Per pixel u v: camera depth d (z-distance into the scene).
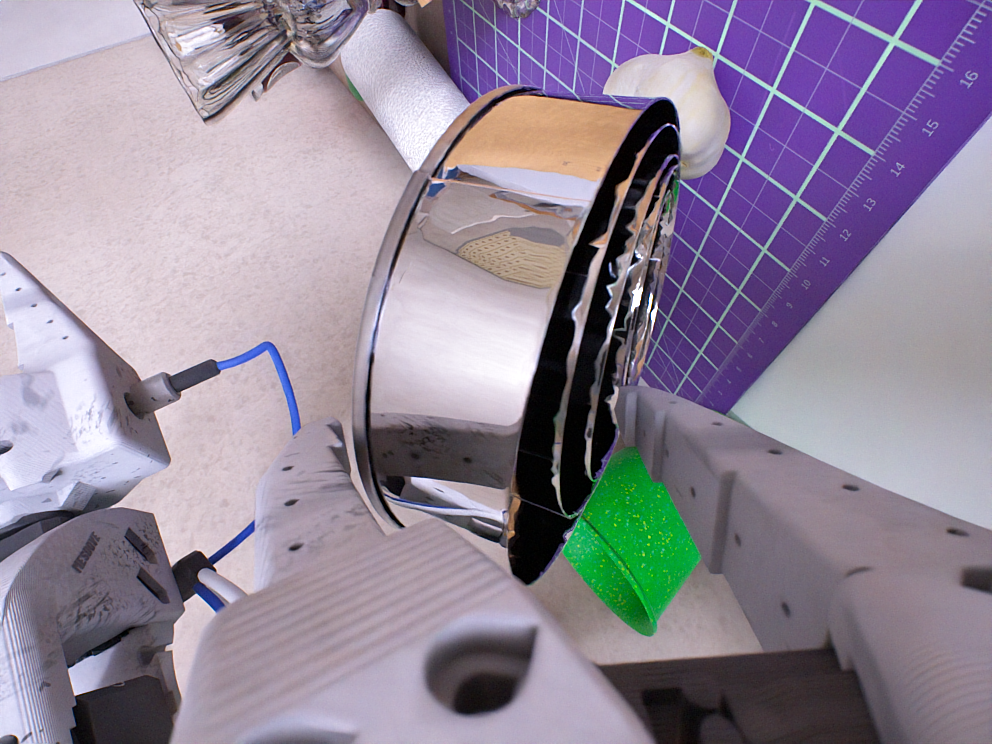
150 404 0.164
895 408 0.180
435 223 0.070
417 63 0.339
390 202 0.561
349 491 0.065
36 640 0.112
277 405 0.428
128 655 0.147
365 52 0.350
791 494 0.057
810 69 0.147
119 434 0.142
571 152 0.070
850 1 0.131
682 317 0.258
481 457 0.068
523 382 0.063
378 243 0.527
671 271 0.248
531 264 0.064
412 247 0.071
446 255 0.069
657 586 0.218
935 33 0.119
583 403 0.085
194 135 0.659
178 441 0.416
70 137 0.676
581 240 0.070
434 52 0.378
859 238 0.158
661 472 0.086
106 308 0.502
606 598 0.271
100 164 0.637
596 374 0.082
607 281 0.080
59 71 0.780
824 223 0.166
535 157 0.071
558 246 0.063
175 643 0.334
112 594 0.137
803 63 0.148
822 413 0.211
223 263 0.526
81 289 0.519
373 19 0.353
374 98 0.352
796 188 0.169
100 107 0.713
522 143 0.073
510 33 0.273
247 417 0.424
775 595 0.055
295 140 0.638
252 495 0.386
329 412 0.421
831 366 0.196
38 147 0.668
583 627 0.324
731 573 0.066
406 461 0.076
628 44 0.204
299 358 0.453
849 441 0.205
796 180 0.168
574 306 0.069
